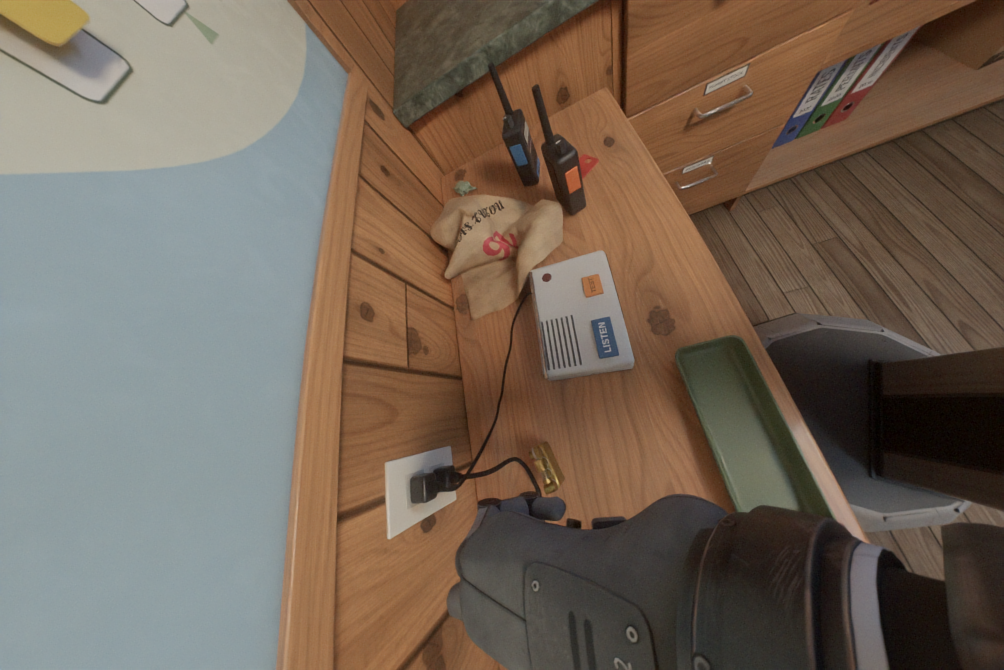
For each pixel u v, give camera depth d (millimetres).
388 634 199
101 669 88
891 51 654
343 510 201
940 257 722
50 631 82
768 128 662
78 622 87
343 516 199
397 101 491
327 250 239
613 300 322
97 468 101
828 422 566
